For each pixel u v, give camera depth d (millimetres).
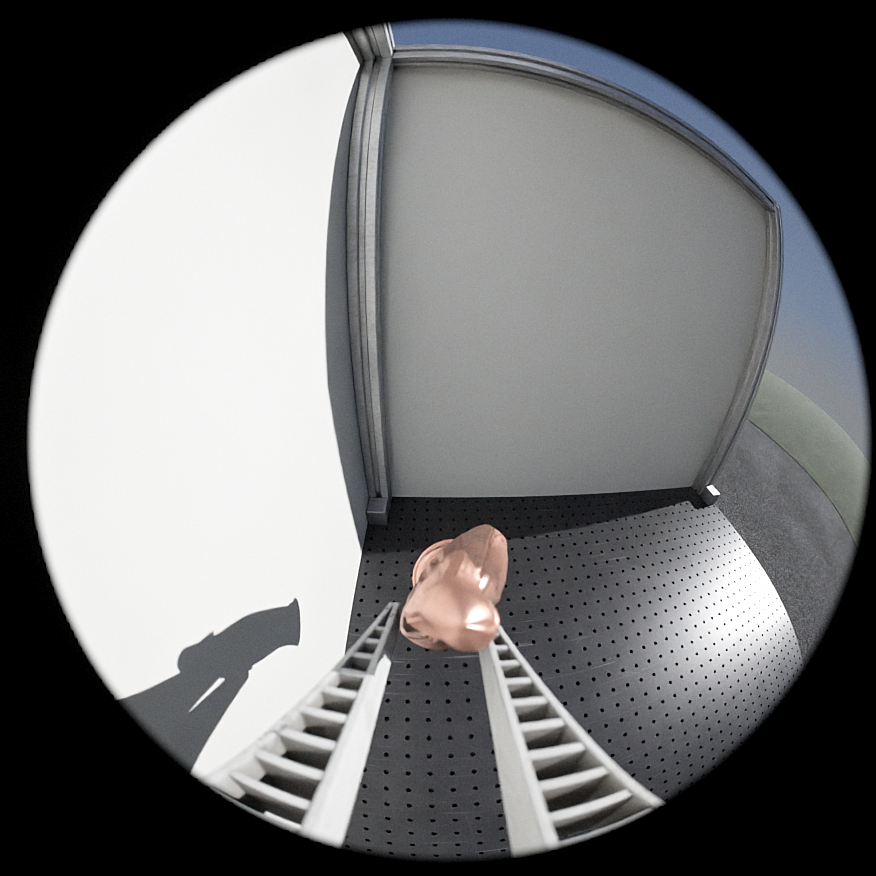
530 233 349
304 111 118
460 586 59
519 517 567
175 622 78
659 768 138
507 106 233
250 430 163
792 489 1790
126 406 66
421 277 380
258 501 171
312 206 201
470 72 192
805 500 1607
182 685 64
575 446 554
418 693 287
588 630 360
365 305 363
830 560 844
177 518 95
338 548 346
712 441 573
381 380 448
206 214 85
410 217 332
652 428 541
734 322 406
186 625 85
